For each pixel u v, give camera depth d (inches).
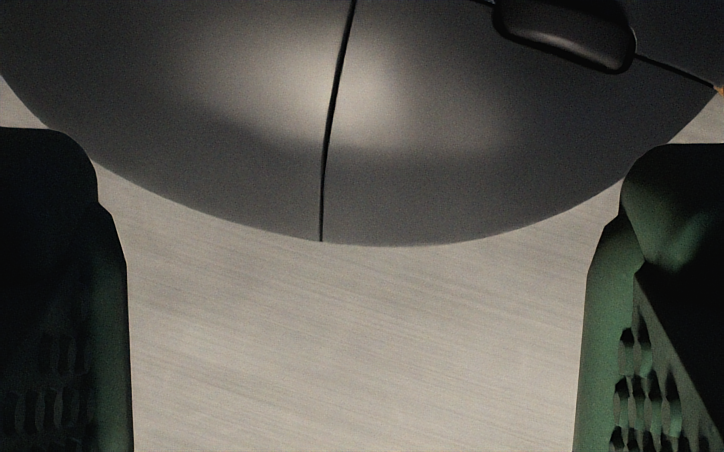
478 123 10.13
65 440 4.79
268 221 10.82
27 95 11.15
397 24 9.87
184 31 10.05
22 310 4.51
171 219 11.60
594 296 4.99
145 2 10.09
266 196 10.62
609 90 10.27
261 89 10.08
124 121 10.58
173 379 11.53
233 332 11.48
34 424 4.36
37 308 4.53
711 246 4.62
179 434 11.50
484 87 10.05
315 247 11.43
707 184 4.72
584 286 11.13
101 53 10.34
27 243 4.62
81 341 4.86
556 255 11.17
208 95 10.18
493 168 10.31
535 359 11.15
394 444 11.26
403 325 11.30
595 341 5.02
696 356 4.35
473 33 9.95
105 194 11.68
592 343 5.04
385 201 10.46
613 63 10.13
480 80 10.03
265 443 11.40
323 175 10.41
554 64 10.13
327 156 10.24
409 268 11.32
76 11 10.37
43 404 4.43
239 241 11.51
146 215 11.63
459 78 10.01
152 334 11.57
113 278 4.96
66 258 4.82
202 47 10.05
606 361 4.98
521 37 10.05
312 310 11.41
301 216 10.69
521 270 11.20
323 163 10.31
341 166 10.28
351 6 9.85
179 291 11.56
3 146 4.81
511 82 10.07
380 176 10.31
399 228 10.64
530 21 9.95
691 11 10.40
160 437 11.52
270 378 11.42
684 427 4.31
